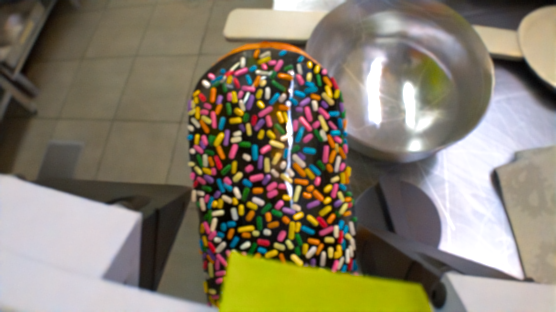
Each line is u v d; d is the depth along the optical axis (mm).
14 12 1498
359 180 226
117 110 1363
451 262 93
